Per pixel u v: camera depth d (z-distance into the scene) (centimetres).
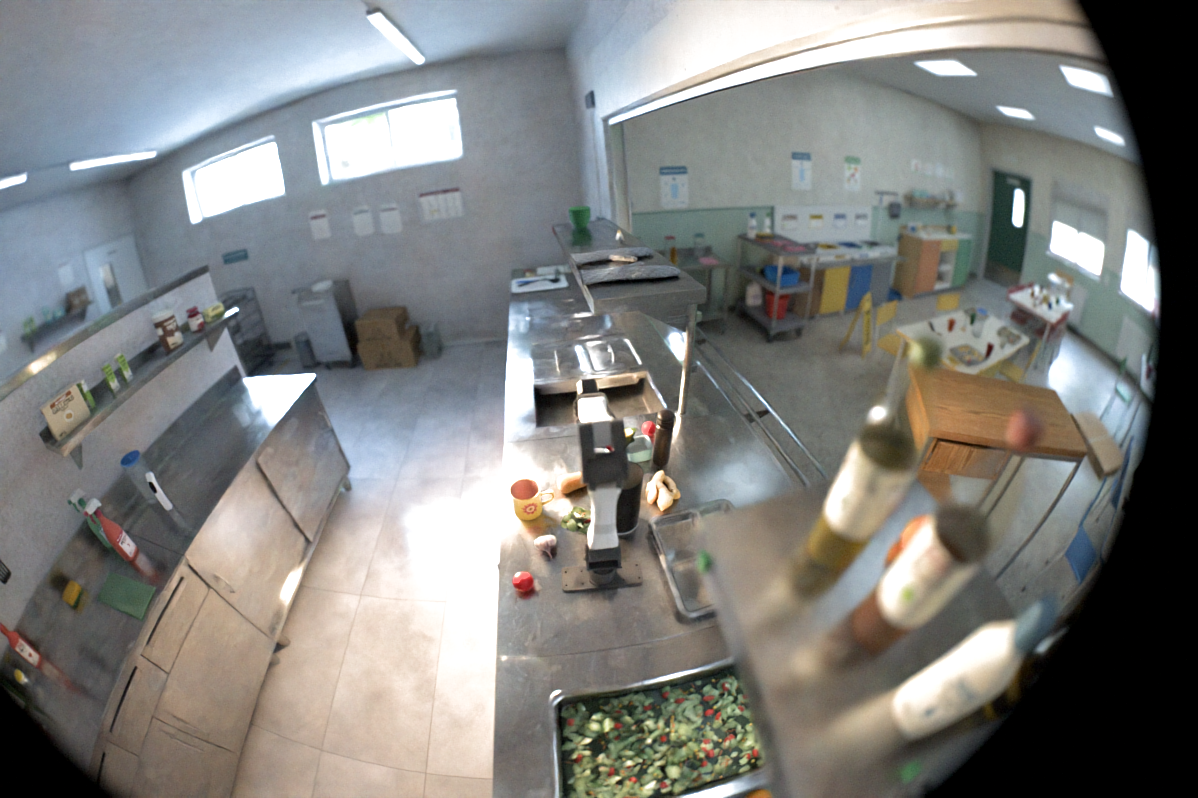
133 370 118.2
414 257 387.9
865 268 335.5
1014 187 248.1
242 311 409.1
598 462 69.7
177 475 119.3
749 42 63.0
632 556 86.0
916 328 198.4
